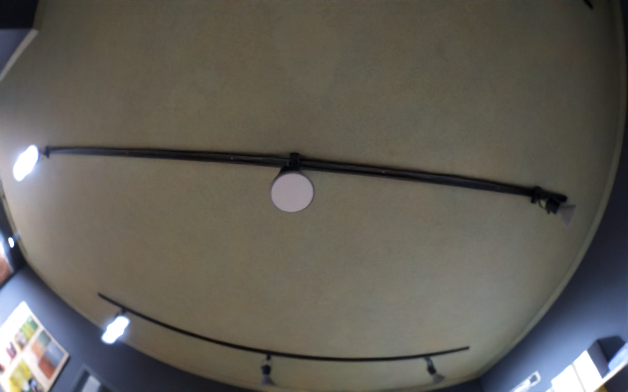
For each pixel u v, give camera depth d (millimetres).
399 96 676
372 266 968
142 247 1036
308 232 908
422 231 880
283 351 1357
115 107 722
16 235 1588
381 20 578
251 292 1090
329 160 782
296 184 533
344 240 915
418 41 594
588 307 631
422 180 769
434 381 1121
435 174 776
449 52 595
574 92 534
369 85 670
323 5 570
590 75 452
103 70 648
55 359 853
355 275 995
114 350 1575
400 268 968
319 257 959
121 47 613
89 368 1138
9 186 1082
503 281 1010
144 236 998
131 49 621
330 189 826
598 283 606
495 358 1524
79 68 629
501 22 506
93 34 564
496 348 1435
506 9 474
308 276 1011
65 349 1118
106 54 618
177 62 655
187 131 761
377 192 820
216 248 980
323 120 727
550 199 635
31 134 774
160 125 754
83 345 1369
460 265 954
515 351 1307
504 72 589
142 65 653
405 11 556
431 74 635
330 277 1007
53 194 971
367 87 673
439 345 1297
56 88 656
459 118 685
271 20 597
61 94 676
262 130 751
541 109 615
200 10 576
